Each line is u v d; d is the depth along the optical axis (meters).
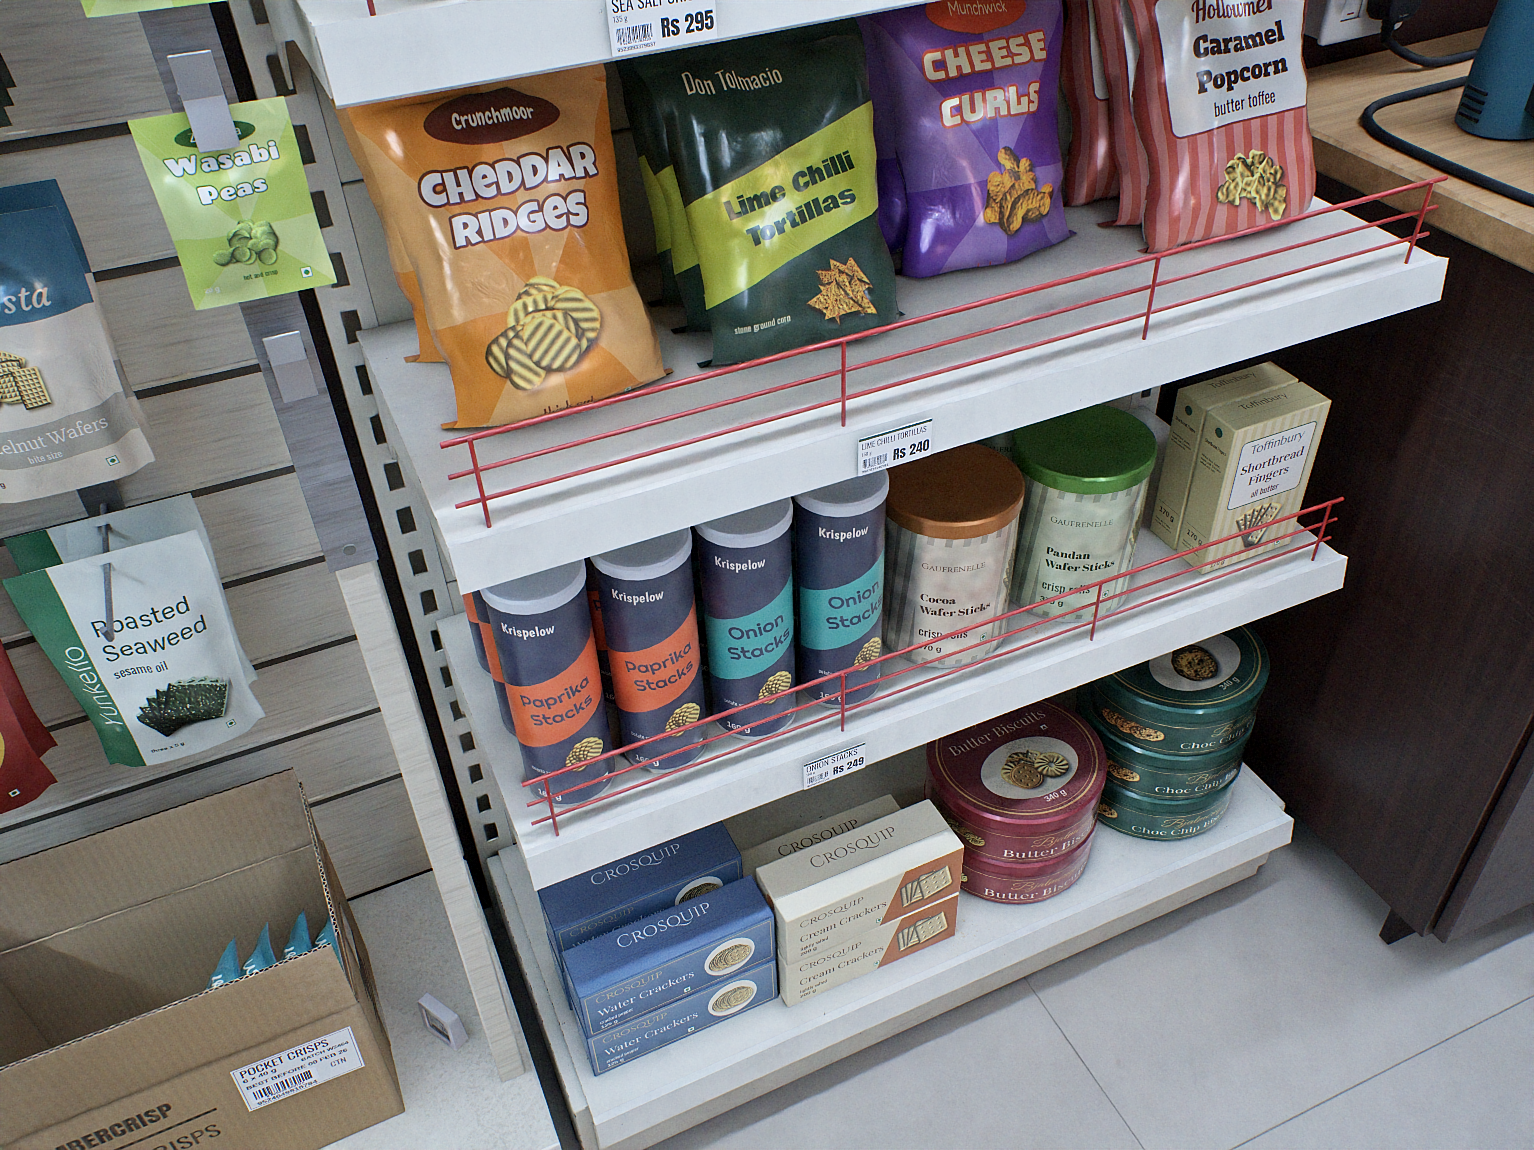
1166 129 1.069
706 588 1.032
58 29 0.861
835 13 0.719
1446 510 1.222
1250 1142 1.343
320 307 1.032
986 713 1.171
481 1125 1.239
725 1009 1.300
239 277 0.700
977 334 0.928
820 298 0.977
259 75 0.918
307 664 1.237
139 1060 1.047
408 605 1.236
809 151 0.944
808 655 1.122
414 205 0.866
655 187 1.022
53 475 0.908
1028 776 1.360
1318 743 1.488
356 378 1.079
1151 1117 1.365
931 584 1.121
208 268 0.688
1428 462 1.224
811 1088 1.402
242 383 1.050
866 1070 1.415
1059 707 1.436
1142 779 1.408
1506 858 1.341
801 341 0.988
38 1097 1.024
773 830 1.498
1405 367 1.217
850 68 0.946
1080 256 1.112
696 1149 1.355
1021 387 0.954
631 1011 1.230
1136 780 1.413
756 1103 1.391
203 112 0.648
